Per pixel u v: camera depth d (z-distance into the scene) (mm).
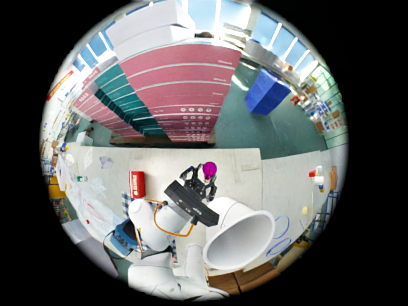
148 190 392
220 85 310
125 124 730
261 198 359
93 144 1254
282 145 1214
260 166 427
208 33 1872
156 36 109
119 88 347
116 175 407
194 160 449
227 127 1325
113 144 1208
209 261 89
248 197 371
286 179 377
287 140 1254
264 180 396
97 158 440
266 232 120
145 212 130
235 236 212
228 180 411
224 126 1330
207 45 145
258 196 366
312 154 417
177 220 125
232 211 201
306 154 427
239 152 460
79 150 460
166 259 52
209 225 107
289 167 406
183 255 234
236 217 159
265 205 337
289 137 1282
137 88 299
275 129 1339
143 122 816
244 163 438
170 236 96
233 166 435
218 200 346
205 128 757
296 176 369
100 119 541
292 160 422
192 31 265
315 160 382
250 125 1348
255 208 340
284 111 1586
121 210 326
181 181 413
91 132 1394
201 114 546
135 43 111
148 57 168
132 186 332
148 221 111
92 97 259
